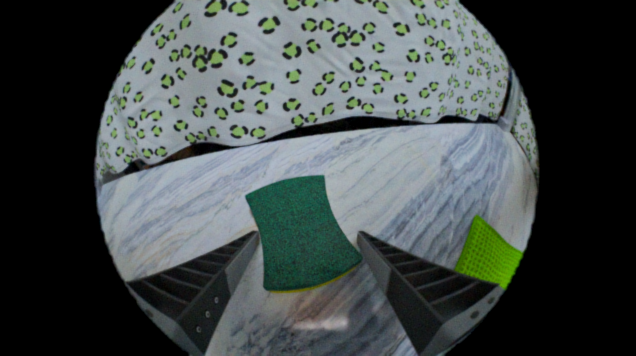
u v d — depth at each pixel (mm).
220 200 186
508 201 176
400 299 67
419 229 165
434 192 193
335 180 204
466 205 179
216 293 65
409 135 256
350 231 167
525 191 182
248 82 184
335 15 163
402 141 247
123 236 139
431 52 193
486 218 165
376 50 206
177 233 158
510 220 155
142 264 125
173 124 209
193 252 147
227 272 79
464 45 193
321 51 193
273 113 229
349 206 184
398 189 196
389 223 171
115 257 110
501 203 175
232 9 119
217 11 113
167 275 61
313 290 134
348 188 198
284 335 108
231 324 109
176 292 56
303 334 109
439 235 159
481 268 122
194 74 165
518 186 191
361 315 119
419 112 269
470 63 219
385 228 168
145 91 153
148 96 160
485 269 119
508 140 277
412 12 153
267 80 195
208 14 112
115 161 192
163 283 56
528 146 237
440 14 143
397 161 222
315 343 104
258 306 123
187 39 131
